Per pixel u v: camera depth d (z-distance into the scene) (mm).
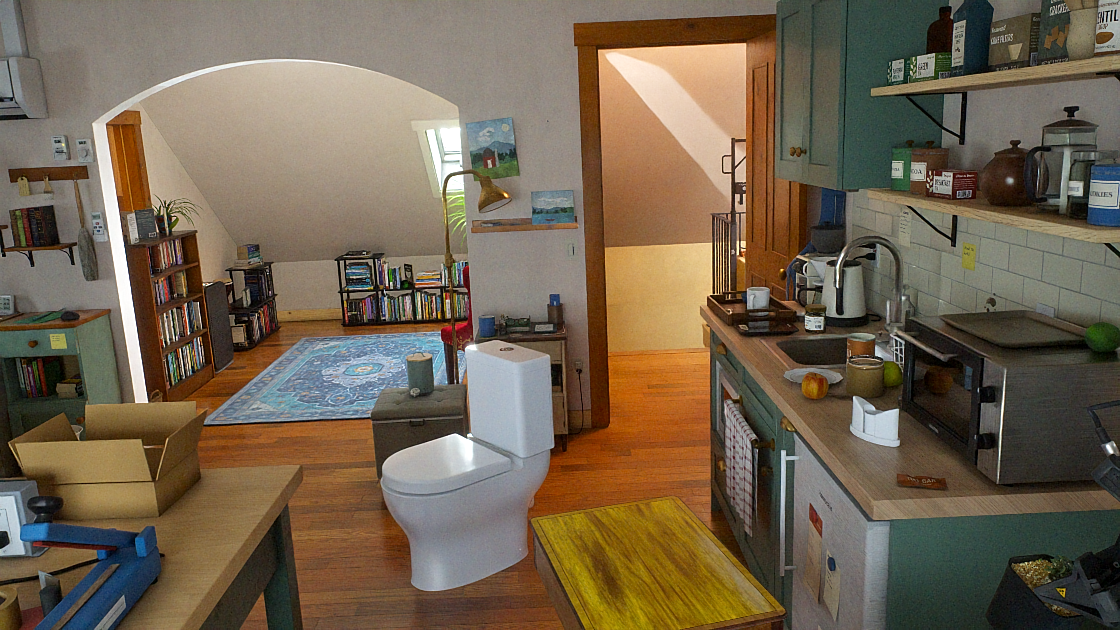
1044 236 2008
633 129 6118
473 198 4315
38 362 4207
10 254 4352
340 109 5800
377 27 4136
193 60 4160
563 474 3963
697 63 5544
